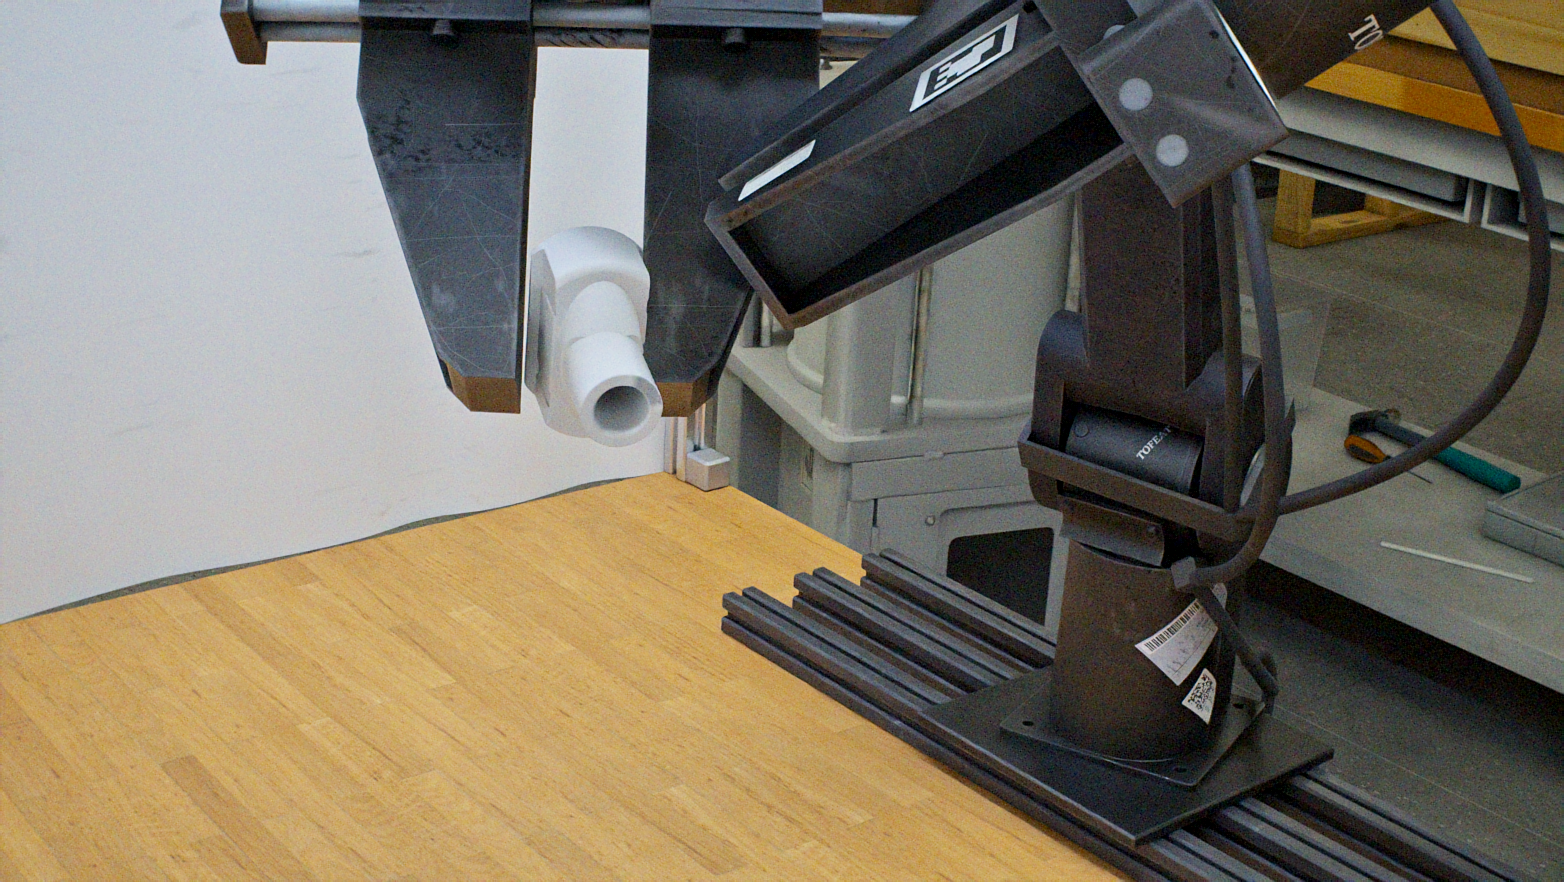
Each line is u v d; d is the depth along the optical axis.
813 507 2.575
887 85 0.390
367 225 1.077
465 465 1.162
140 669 0.975
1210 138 0.305
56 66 0.950
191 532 1.073
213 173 1.015
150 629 1.015
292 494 1.096
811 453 2.737
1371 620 3.255
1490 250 5.470
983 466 2.548
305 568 1.092
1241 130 0.304
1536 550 2.945
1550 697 3.025
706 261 0.413
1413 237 5.545
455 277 0.409
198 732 0.923
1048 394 0.857
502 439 1.168
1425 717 2.953
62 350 0.995
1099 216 0.799
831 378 2.498
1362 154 2.808
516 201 0.413
